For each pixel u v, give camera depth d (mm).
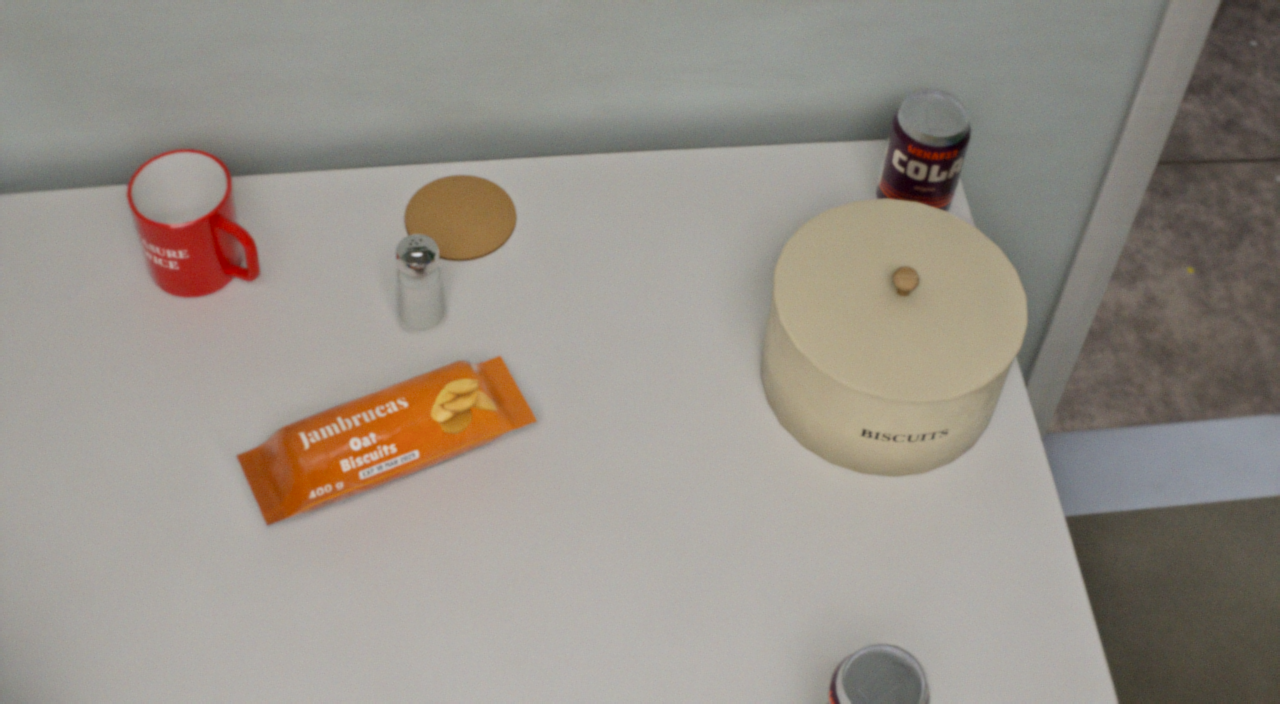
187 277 1346
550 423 1316
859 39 1439
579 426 1315
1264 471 2209
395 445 1231
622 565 1245
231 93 1401
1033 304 1776
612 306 1386
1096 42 1471
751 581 1242
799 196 1467
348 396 1321
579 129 1489
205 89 1394
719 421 1324
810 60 1453
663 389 1340
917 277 1253
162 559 1228
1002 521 1282
